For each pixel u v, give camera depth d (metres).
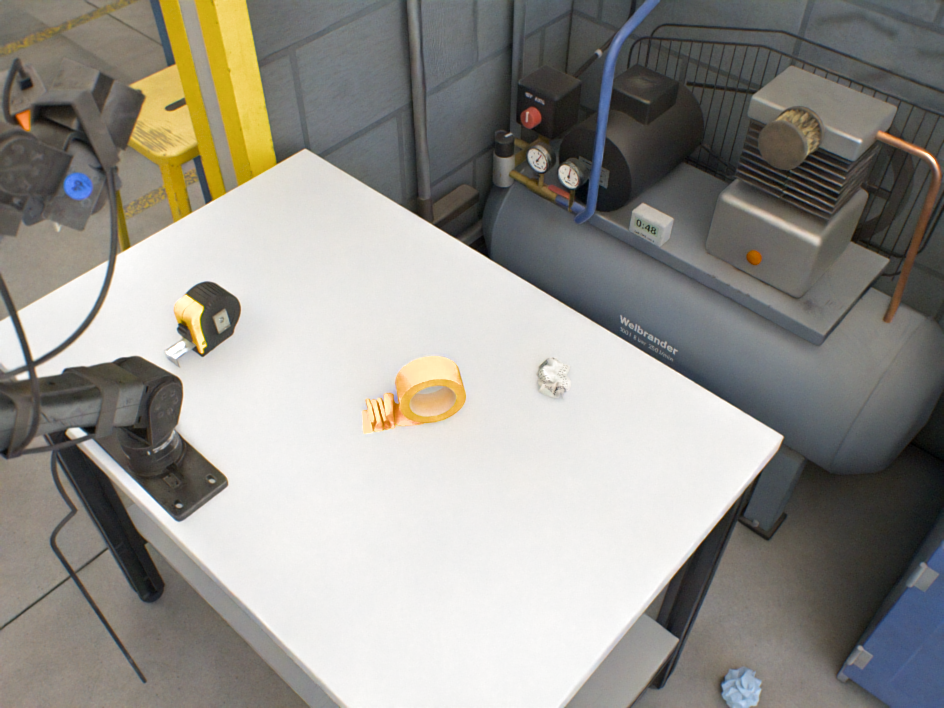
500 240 1.919
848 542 1.874
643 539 1.024
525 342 1.230
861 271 1.623
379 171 1.784
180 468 1.073
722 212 1.566
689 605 1.398
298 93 1.517
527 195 1.864
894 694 1.554
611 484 1.074
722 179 1.992
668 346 1.738
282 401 1.157
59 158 0.753
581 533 1.029
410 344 1.226
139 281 1.306
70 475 1.440
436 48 1.727
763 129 1.371
